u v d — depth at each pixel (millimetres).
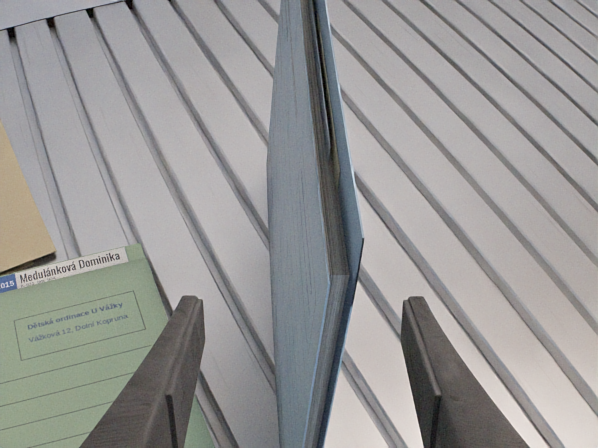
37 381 425
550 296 549
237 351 476
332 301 255
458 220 590
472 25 819
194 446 417
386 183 607
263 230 566
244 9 773
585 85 769
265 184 586
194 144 608
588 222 613
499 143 668
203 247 549
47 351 440
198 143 609
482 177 631
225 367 467
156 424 110
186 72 678
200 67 686
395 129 659
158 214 548
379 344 497
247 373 466
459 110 698
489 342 511
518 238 598
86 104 628
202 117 634
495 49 788
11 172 550
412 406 467
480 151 655
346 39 756
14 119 602
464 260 561
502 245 578
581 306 551
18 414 407
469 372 128
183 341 138
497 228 590
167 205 556
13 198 531
